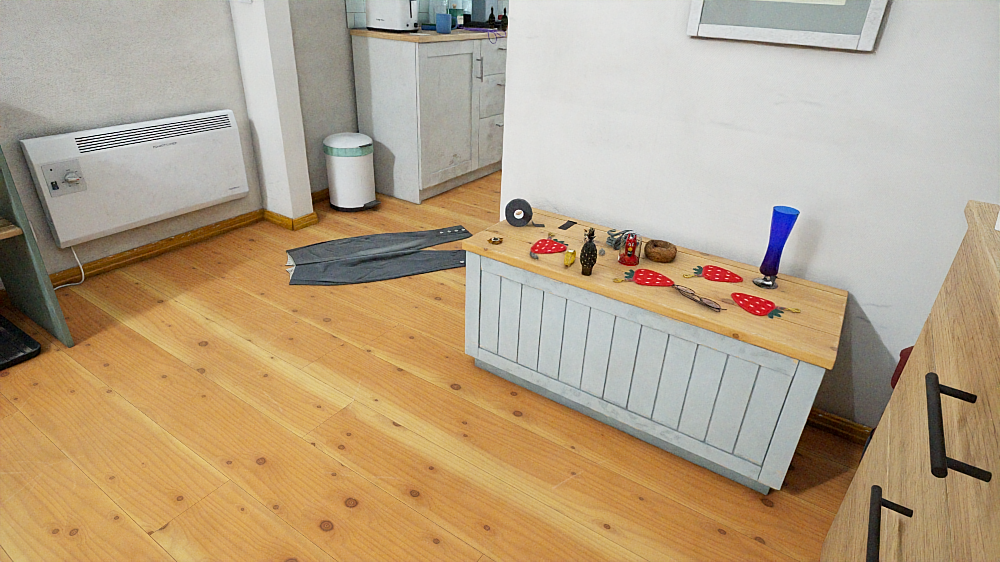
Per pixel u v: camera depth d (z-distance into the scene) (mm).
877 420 1526
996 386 532
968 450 548
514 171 1887
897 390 960
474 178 3553
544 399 1676
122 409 1551
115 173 2117
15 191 1557
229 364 1755
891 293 1395
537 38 1667
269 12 2294
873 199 1343
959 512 519
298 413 1572
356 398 1640
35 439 1436
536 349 1603
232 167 2515
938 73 1191
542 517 1299
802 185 1417
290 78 2464
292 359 1794
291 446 1459
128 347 1809
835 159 1356
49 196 1959
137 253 2338
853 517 968
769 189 1464
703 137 1508
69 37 1943
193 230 2523
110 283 2174
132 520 1238
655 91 1534
